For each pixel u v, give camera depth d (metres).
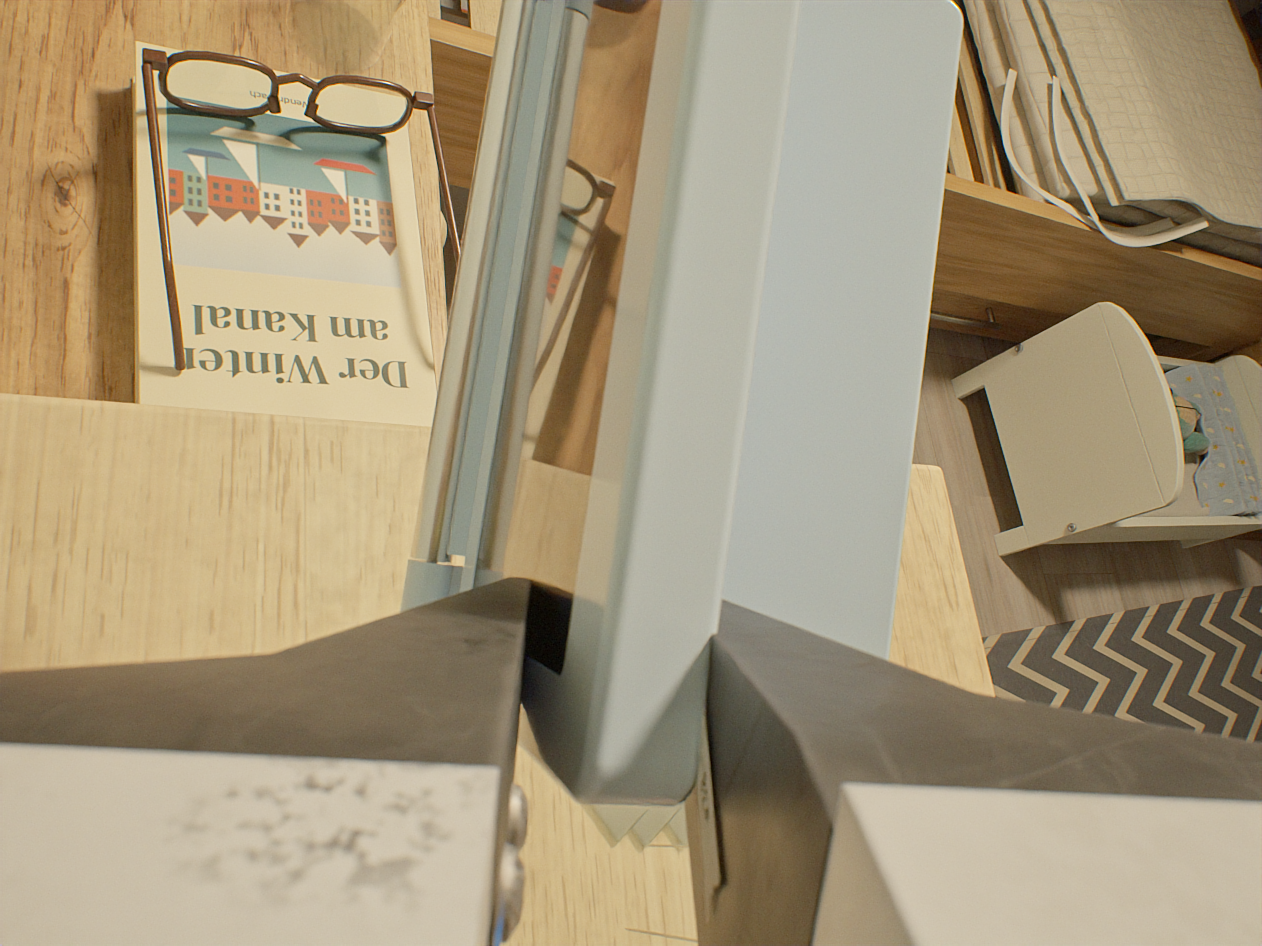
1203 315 1.562
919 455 1.468
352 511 0.221
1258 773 0.055
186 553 0.200
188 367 0.413
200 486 0.206
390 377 0.460
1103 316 1.336
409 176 0.505
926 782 0.051
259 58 0.516
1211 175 1.352
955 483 1.488
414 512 0.228
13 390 0.401
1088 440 1.351
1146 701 1.537
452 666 0.063
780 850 0.055
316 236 0.465
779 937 0.054
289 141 0.476
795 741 0.053
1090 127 1.249
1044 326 1.608
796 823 0.052
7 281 0.414
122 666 0.057
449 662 0.064
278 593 0.206
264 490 0.212
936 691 0.067
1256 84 1.521
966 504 1.484
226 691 0.054
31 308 0.415
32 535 0.187
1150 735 0.060
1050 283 1.378
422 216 0.534
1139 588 1.638
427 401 0.465
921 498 0.321
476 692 0.057
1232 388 1.674
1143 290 1.440
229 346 0.425
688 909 0.229
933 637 0.301
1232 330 1.642
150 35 0.488
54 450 0.194
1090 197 1.245
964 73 1.354
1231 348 1.728
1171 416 1.248
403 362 0.466
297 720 0.050
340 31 0.549
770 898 0.056
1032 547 1.530
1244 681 1.696
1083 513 1.356
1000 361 1.486
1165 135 1.268
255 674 0.058
